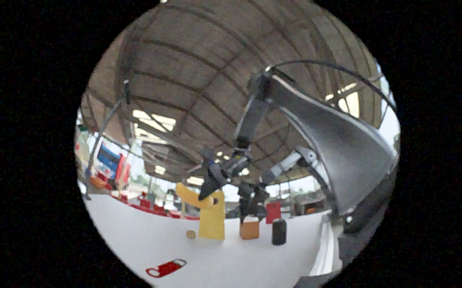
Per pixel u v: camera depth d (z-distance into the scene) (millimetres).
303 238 245
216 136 3138
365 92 747
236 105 2337
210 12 477
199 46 1104
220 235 366
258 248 253
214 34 947
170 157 4222
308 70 1306
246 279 78
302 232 314
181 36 790
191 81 1818
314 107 65
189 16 439
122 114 1013
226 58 1471
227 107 2418
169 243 192
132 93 1316
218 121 2807
